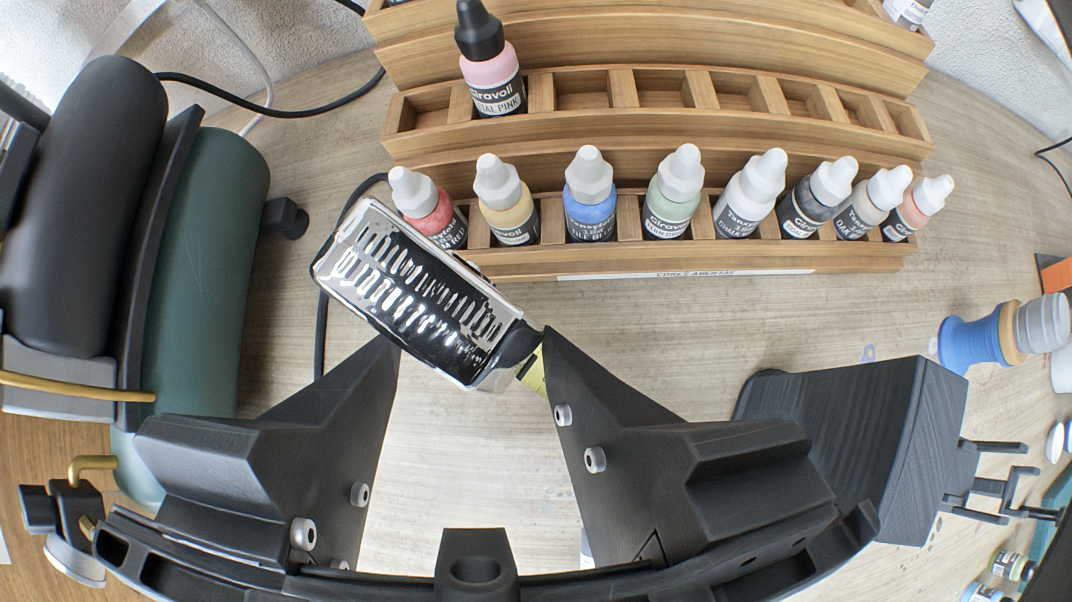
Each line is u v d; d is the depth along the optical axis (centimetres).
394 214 8.8
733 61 16.3
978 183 18.5
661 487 6.0
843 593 15.0
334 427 7.1
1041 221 15.3
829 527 6.0
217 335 18.5
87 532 7.2
